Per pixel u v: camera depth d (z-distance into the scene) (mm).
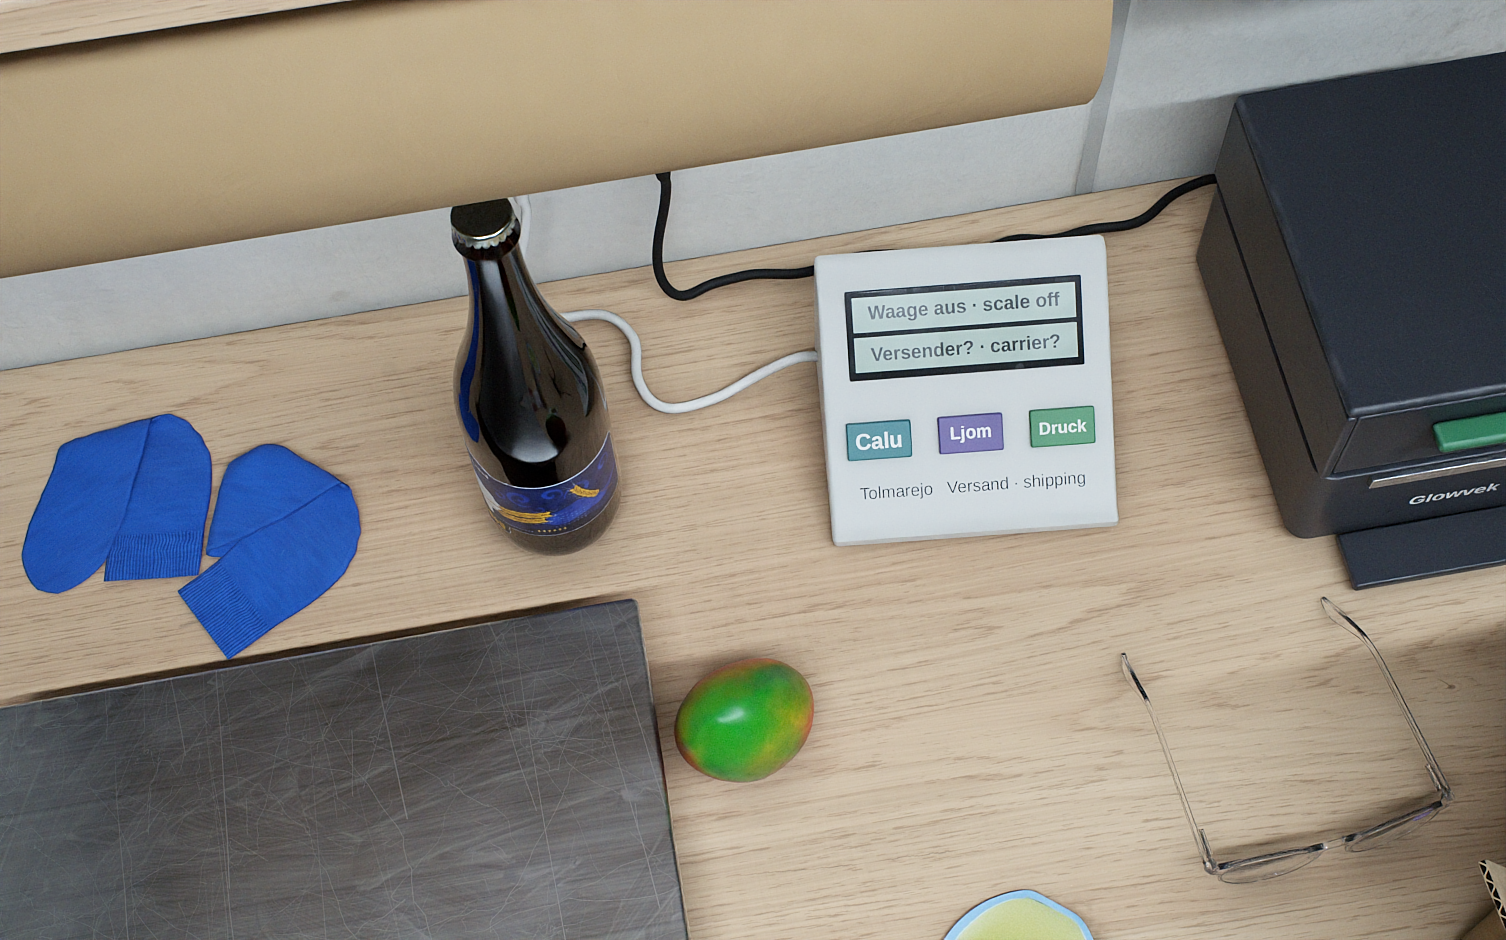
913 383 1137
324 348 1232
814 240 1257
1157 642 1120
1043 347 1133
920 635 1128
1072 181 1264
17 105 702
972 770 1089
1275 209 1067
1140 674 1112
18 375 1231
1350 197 1065
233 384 1223
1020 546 1152
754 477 1179
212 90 707
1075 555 1148
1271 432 1135
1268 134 1086
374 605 1149
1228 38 1163
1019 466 1145
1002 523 1147
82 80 701
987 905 1049
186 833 1038
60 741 1065
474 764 1050
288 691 1074
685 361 1219
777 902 1058
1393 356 1018
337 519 1173
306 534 1168
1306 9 1152
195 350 1235
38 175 716
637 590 1147
